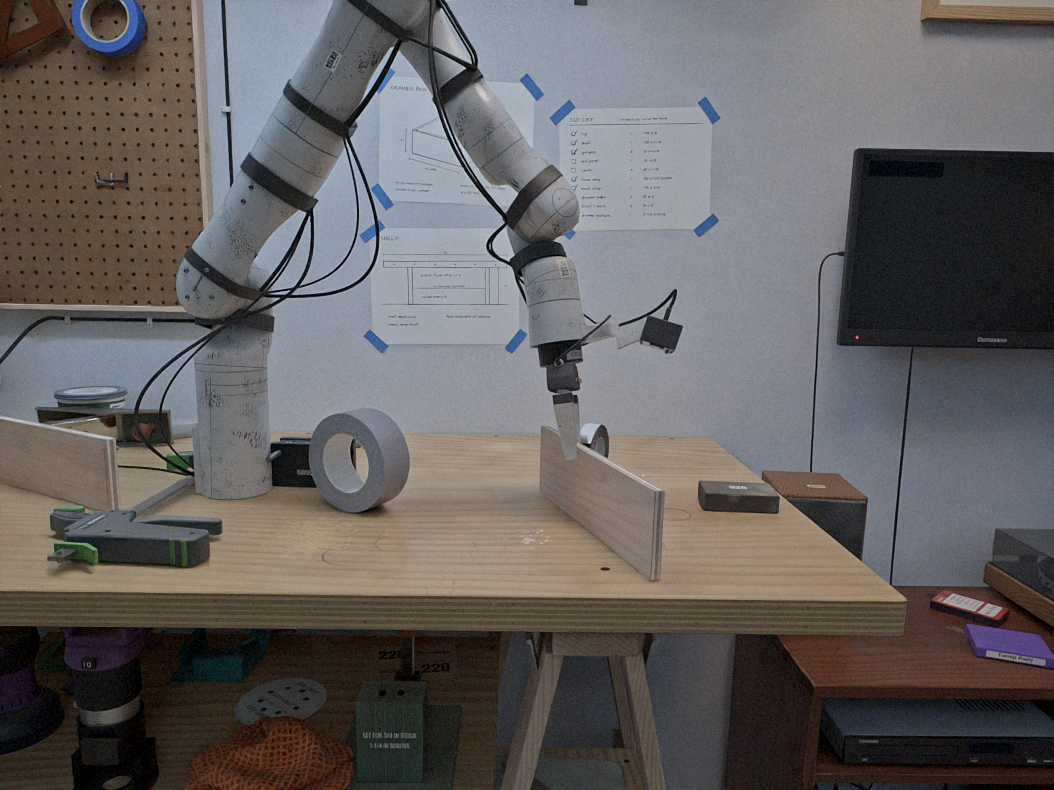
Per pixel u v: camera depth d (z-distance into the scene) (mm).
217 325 1036
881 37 1353
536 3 1335
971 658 1193
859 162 1309
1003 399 1473
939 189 1318
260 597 720
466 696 1139
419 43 857
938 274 1344
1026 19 1331
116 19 1308
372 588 733
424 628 728
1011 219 1329
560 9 1337
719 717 1585
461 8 1335
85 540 776
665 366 1453
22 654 995
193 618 723
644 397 1463
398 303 1422
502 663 1374
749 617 731
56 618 721
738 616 731
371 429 929
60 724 1043
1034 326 1363
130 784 930
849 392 1467
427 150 1374
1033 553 1531
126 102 1332
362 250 1406
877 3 1343
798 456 1488
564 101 1365
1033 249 1339
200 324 1016
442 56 921
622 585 752
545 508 999
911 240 1333
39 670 1190
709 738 1594
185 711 1087
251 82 1351
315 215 1394
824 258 1367
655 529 755
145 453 1257
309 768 906
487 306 1426
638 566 787
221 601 720
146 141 1344
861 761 1156
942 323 1360
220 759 915
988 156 1310
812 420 1423
